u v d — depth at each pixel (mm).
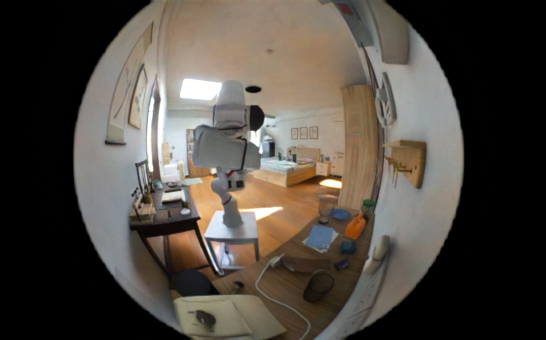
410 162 113
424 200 53
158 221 491
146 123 1003
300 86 2756
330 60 1492
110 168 241
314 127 4782
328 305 118
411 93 83
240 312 64
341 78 2013
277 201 2553
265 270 299
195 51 1158
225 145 262
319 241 423
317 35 967
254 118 394
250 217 964
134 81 389
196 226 676
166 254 746
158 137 1988
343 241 360
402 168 159
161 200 756
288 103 4214
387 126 351
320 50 1289
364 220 413
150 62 551
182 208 724
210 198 2571
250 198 2705
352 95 1646
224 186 251
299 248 403
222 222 844
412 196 97
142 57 330
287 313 121
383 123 364
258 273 284
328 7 413
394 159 242
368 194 1587
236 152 285
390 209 223
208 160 211
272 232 1531
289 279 254
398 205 162
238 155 289
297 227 1619
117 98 230
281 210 2163
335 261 294
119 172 348
